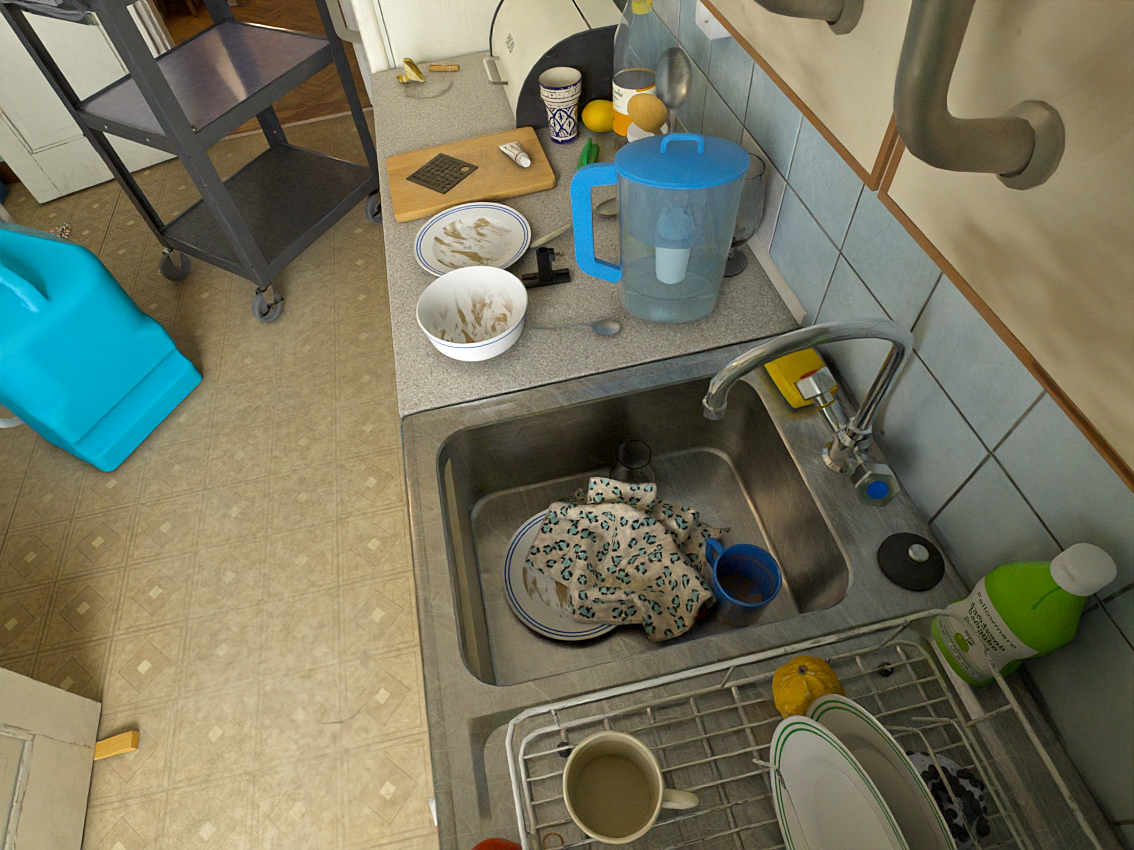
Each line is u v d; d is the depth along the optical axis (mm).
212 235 2285
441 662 683
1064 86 141
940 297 621
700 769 607
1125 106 129
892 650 654
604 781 589
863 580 693
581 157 1167
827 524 738
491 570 913
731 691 646
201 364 2181
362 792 1370
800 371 831
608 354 916
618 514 877
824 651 660
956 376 623
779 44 256
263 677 1535
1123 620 490
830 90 229
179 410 2066
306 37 2088
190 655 1583
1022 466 563
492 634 859
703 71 1057
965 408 620
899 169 203
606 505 877
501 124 1309
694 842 560
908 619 566
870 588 687
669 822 584
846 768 449
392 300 1024
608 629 830
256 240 2242
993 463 598
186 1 3970
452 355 891
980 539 637
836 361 842
